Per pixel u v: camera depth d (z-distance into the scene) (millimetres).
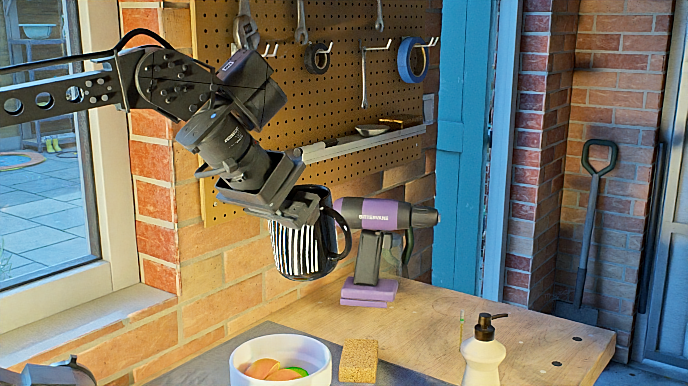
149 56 646
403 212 1308
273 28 1263
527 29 2593
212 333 1292
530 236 2764
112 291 1219
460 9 2668
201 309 1257
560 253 3052
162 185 1175
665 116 2727
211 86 681
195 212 1206
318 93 1404
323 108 1426
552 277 3058
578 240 2990
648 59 2669
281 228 801
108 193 1179
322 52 1338
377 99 1592
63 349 1028
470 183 2773
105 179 1170
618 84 2753
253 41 1188
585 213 2943
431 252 2008
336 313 1419
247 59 704
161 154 1153
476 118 2696
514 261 2831
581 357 1237
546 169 2753
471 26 2629
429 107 1828
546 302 3043
